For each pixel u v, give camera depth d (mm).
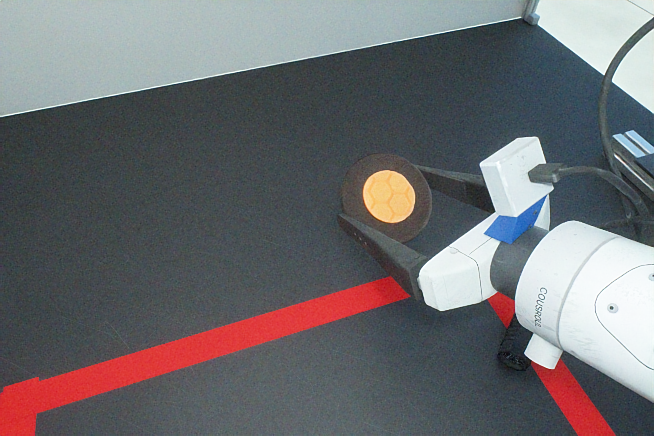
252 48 880
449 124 793
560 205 671
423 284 309
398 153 746
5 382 509
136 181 710
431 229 644
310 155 745
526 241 288
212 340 539
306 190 694
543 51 943
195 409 488
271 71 904
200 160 739
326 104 833
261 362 521
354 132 781
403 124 794
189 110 825
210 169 726
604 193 686
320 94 853
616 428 473
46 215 666
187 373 514
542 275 259
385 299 572
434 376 509
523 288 268
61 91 821
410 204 421
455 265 298
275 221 656
